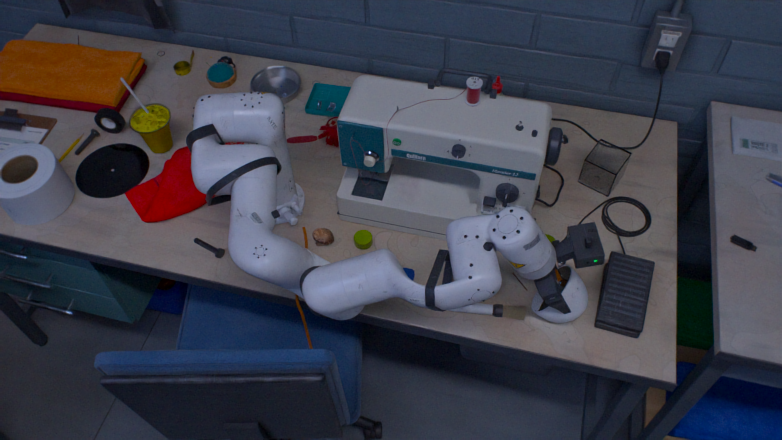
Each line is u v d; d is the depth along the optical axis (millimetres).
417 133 1218
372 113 1240
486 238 1050
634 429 1783
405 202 1386
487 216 1057
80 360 2142
